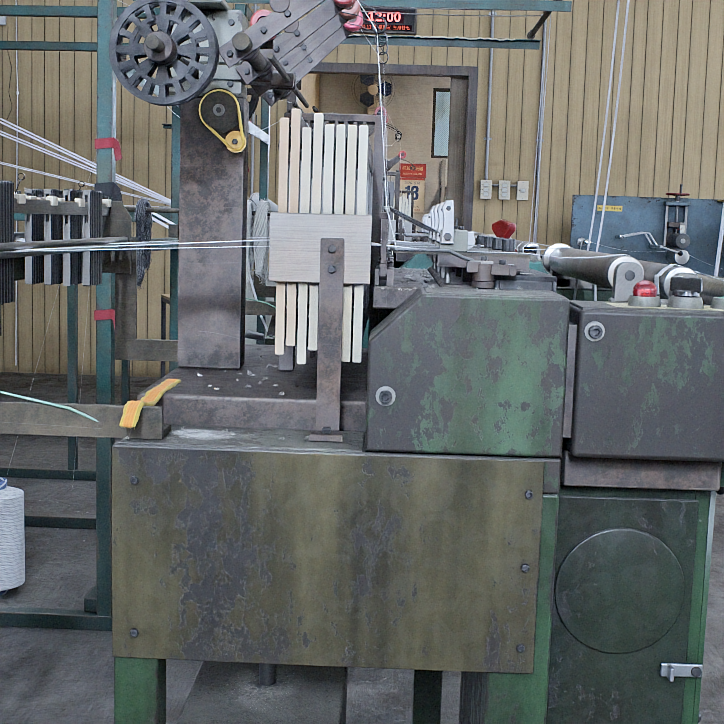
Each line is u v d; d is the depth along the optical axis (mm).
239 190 1470
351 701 2499
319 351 1223
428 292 1147
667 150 7178
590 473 1206
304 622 1191
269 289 3422
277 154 7254
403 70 7156
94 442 5263
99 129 2718
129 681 1209
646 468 1203
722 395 1151
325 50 1688
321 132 1213
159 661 1214
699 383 1150
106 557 2853
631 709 1263
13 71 7235
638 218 7031
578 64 7127
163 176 7293
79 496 4245
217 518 1180
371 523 1176
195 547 1184
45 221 1676
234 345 1496
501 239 1457
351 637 1192
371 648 1193
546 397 1152
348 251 1216
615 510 1234
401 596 1185
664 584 1239
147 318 7420
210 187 1470
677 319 1142
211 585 1189
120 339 1836
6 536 3063
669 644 1252
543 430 1157
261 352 1712
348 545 1179
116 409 1188
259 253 2712
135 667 1207
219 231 1477
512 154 7210
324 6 1424
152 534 1184
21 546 3115
